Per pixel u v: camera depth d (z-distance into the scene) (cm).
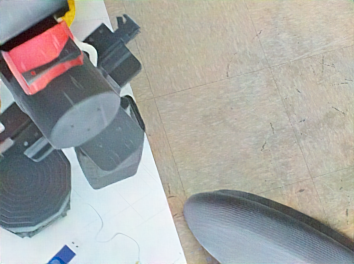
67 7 58.1
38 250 88.3
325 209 186.2
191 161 188.1
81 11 98.6
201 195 102.0
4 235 88.7
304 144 191.3
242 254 103.9
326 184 188.2
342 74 198.1
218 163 188.4
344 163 190.3
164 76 195.0
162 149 188.7
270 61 198.1
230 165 188.4
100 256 88.5
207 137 190.4
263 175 188.0
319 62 198.9
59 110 55.3
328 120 193.8
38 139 68.9
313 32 201.6
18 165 85.1
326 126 193.2
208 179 186.9
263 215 95.7
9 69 58.5
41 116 56.3
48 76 56.0
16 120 69.2
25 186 84.3
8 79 58.3
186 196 185.2
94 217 90.0
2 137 68.9
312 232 94.2
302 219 95.9
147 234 89.7
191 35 199.2
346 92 196.6
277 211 96.0
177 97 193.4
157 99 192.9
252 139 190.9
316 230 94.7
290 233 94.2
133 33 70.5
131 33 70.5
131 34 70.5
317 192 187.4
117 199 90.8
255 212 96.1
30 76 55.2
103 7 98.9
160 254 89.0
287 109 194.1
